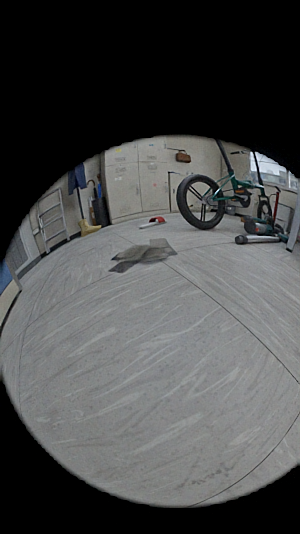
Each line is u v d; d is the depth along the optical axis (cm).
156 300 22.0
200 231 57.2
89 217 121.8
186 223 76.7
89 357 15.1
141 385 13.2
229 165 34.1
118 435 9.2
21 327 18.8
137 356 15.5
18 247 50.6
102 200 99.9
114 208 110.0
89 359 14.9
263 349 15.4
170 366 14.7
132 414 11.0
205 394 12.5
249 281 25.9
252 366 14.1
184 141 62.2
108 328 18.4
